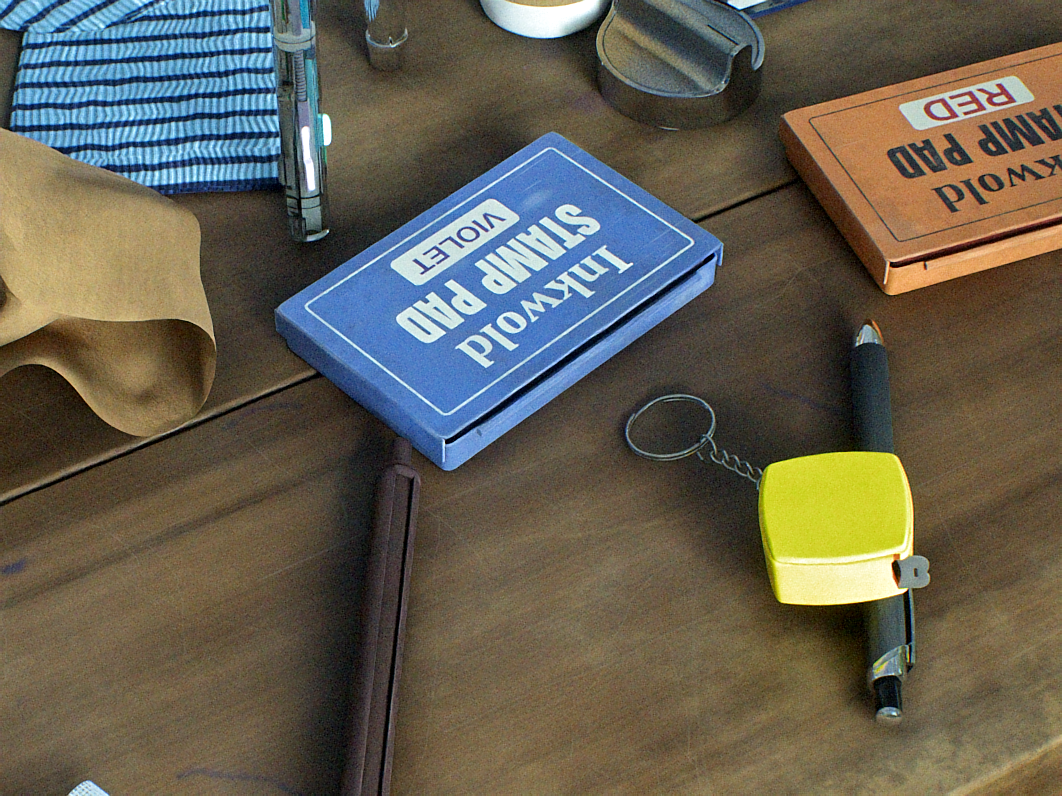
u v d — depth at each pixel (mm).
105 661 602
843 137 705
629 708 584
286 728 585
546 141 710
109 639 607
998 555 612
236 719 588
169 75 761
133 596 616
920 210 681
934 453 637
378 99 752
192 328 658
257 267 701
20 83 761
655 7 737
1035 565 609
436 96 751
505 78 756
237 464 647
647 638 599
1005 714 577
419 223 687
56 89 758
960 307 675
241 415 659
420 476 631
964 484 629
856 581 584
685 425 649
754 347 668
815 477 599
